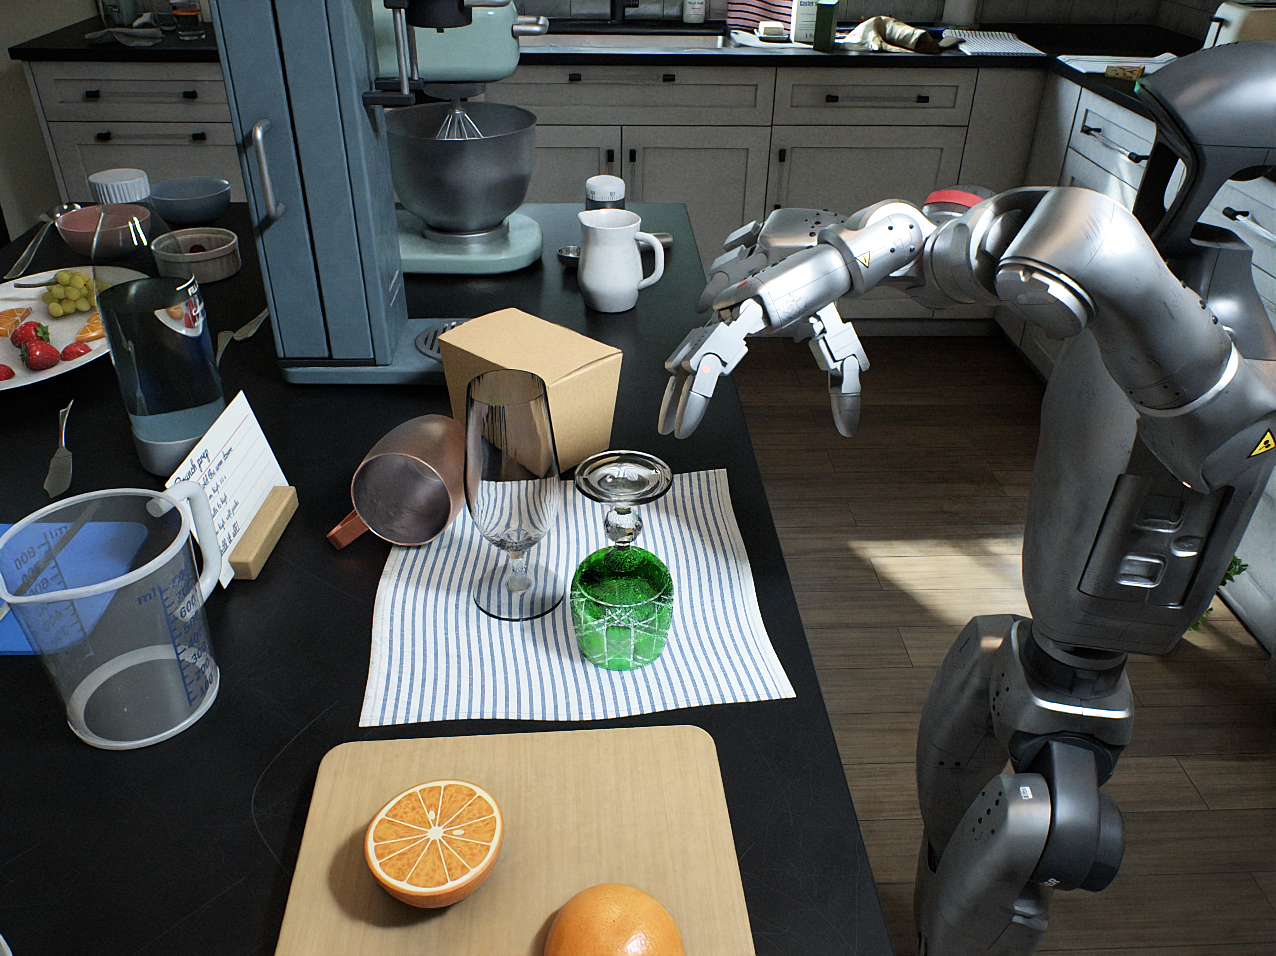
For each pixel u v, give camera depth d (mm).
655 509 907
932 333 3454
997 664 1013
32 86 2820
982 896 928
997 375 3210
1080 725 923
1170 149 755
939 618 2199
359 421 1035
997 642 1088
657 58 2837
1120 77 2623
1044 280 565
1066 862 886
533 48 2867
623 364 1157
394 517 872
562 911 519
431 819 550
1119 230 553
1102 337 600
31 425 1018
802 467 2720
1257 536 2043
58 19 3281
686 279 1383
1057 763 919
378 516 858
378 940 527
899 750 1877
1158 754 1879
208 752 661
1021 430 2911
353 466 962
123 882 578
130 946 545
